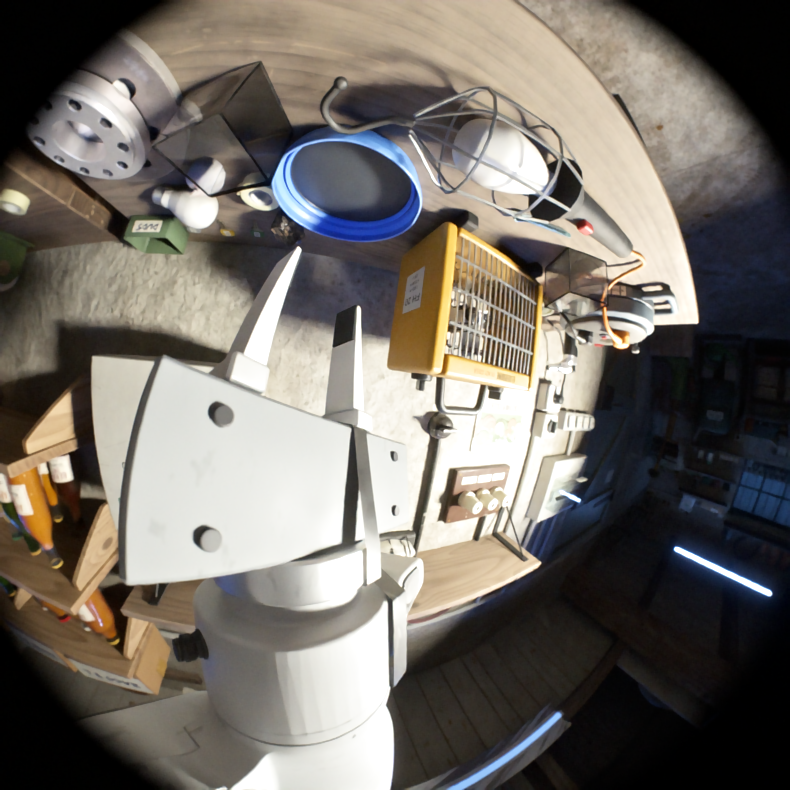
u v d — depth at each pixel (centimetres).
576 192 11.3
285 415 6.9
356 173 18.8
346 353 15.0
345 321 15.9
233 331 37.7
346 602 6.6
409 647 70.0
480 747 33.0
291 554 5.7
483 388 37.6
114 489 20.9
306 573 5.7
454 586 47.0
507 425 64.2
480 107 9.5
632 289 25.5
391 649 6.7
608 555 166.2
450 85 8.1
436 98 9.4
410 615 37.9
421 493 57.3
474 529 67.2
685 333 89.7
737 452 93.7
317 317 43.1
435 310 24.8
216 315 35.9
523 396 65.1
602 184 12.2
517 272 30.5
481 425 60.4
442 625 73.7
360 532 8.9
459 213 24.3
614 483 122.6
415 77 7.8
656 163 31.6
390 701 60.7
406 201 23.3
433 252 25.7
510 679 68.7
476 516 63.3
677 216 45.7
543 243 25.5
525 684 63.3
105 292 24.6
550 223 21.0
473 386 58.2
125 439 21.7
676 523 149.0
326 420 8.7
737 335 81.0
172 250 27.4
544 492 71.3
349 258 41.8
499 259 28.3
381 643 5.9
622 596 81.7
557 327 59.2
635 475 150.5
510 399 63.2
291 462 6.7
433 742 38.4
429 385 53.6
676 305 21.2
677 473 164.8
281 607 5.2
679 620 57.8
